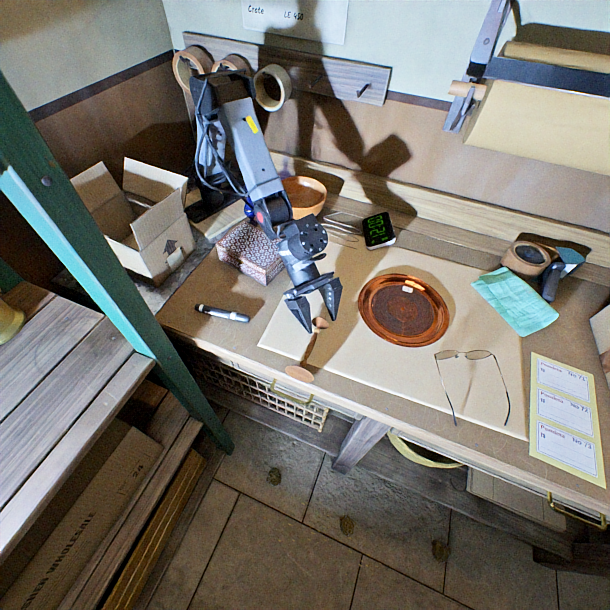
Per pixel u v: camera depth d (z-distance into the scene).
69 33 0.650
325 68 0.769
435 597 1.077
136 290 0.472
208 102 0.565
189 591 1.063
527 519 1.048
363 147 0.900
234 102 0.547
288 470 1.296
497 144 0.599
